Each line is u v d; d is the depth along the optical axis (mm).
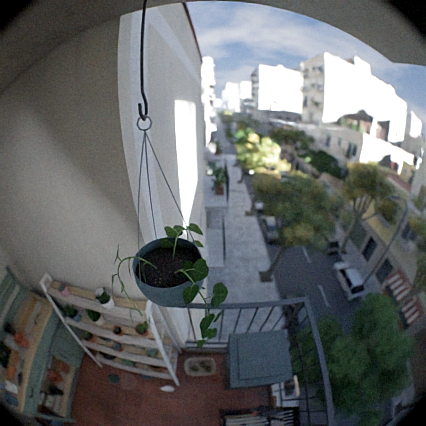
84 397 856
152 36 502
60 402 637
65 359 944
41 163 505
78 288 951
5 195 581
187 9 885
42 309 987
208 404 1069
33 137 437
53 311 1057
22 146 448
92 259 794
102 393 986
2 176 512
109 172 543
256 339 1025
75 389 898
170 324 1156
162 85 790
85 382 1032
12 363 388
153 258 477
